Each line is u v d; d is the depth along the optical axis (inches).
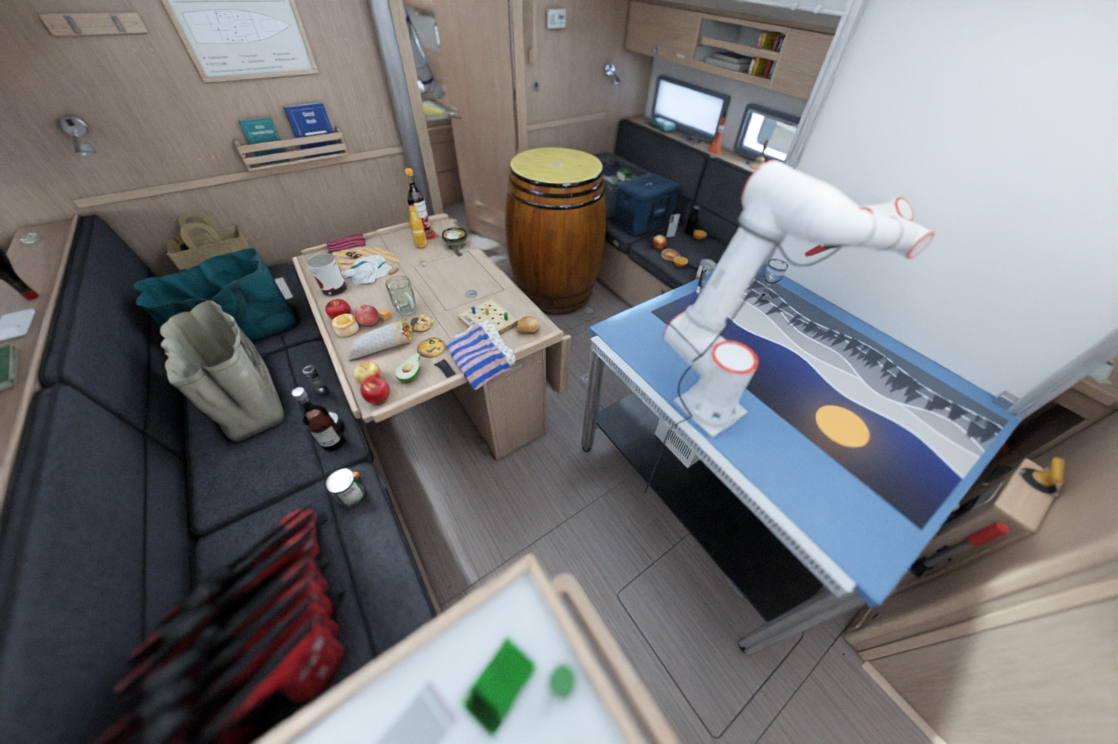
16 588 29.60
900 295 54.53
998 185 43.07
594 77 104.37
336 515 50.21
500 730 24.61
